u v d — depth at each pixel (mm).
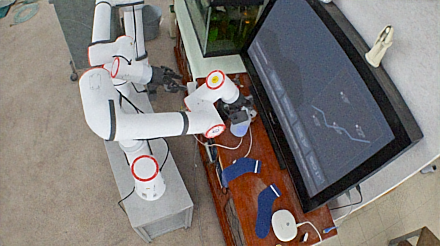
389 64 872
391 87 848
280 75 1361
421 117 761
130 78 973
